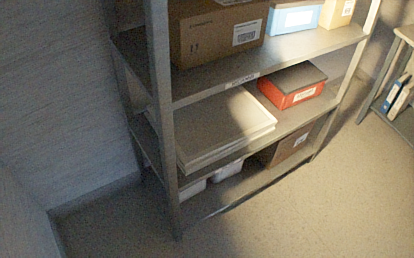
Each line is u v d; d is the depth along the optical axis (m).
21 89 0.856
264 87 1.302
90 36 0.887
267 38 0.893
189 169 1.013
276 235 1.435
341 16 0.962
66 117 1.062
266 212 1.529
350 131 1.944
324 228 1.450
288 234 1.437
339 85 2.301
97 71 1.004
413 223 1.414
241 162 1.459
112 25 0.840
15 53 0.756
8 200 0.881
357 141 1.880
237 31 0.760
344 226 1.450
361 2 1.621
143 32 0.900
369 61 2.214
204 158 1.041
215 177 1.438
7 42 0.712
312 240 1.406
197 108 1.187
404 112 1.857
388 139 1.900
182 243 1.405
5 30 0.682
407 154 1.800
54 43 0.824
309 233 1.435
